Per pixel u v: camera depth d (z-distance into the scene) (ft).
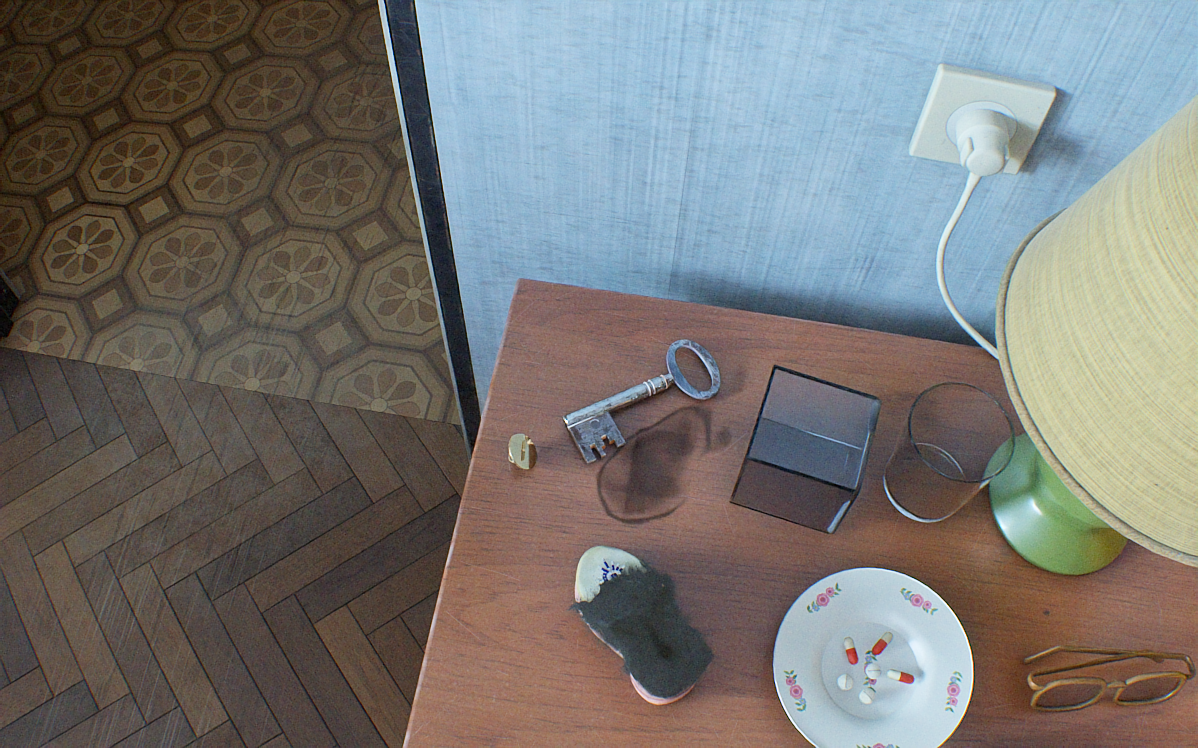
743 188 2.489
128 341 4.813
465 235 2.855
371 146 5.490
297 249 5.114
